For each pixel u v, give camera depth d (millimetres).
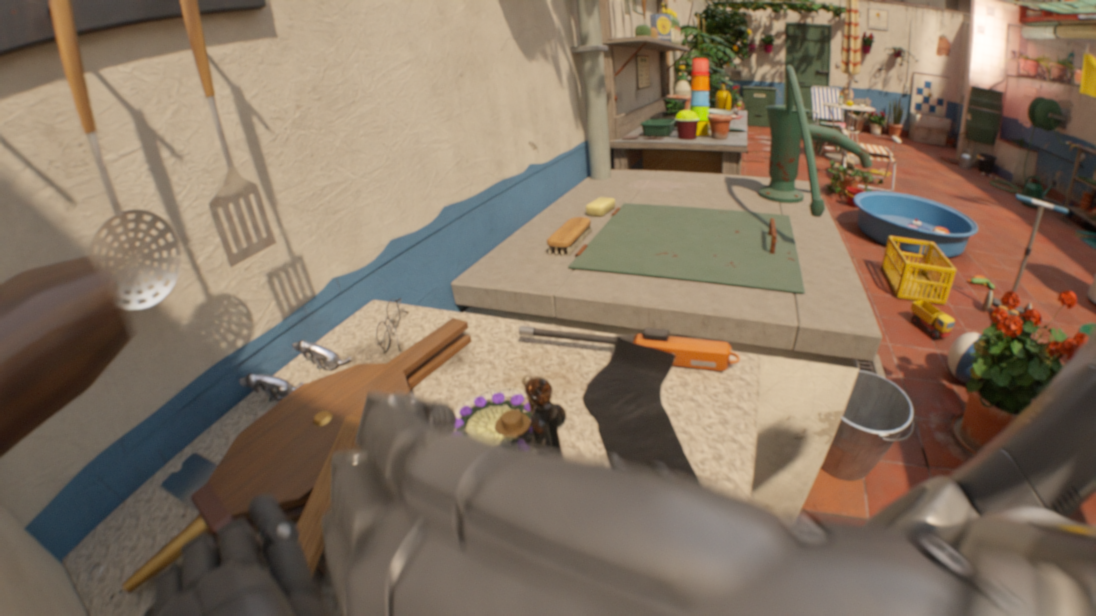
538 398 313
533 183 1294
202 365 488
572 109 1487
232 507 343
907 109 6471
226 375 523
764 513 55
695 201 1324
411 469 72
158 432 432
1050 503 158
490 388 525
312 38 550
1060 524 90
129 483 393
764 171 4435
